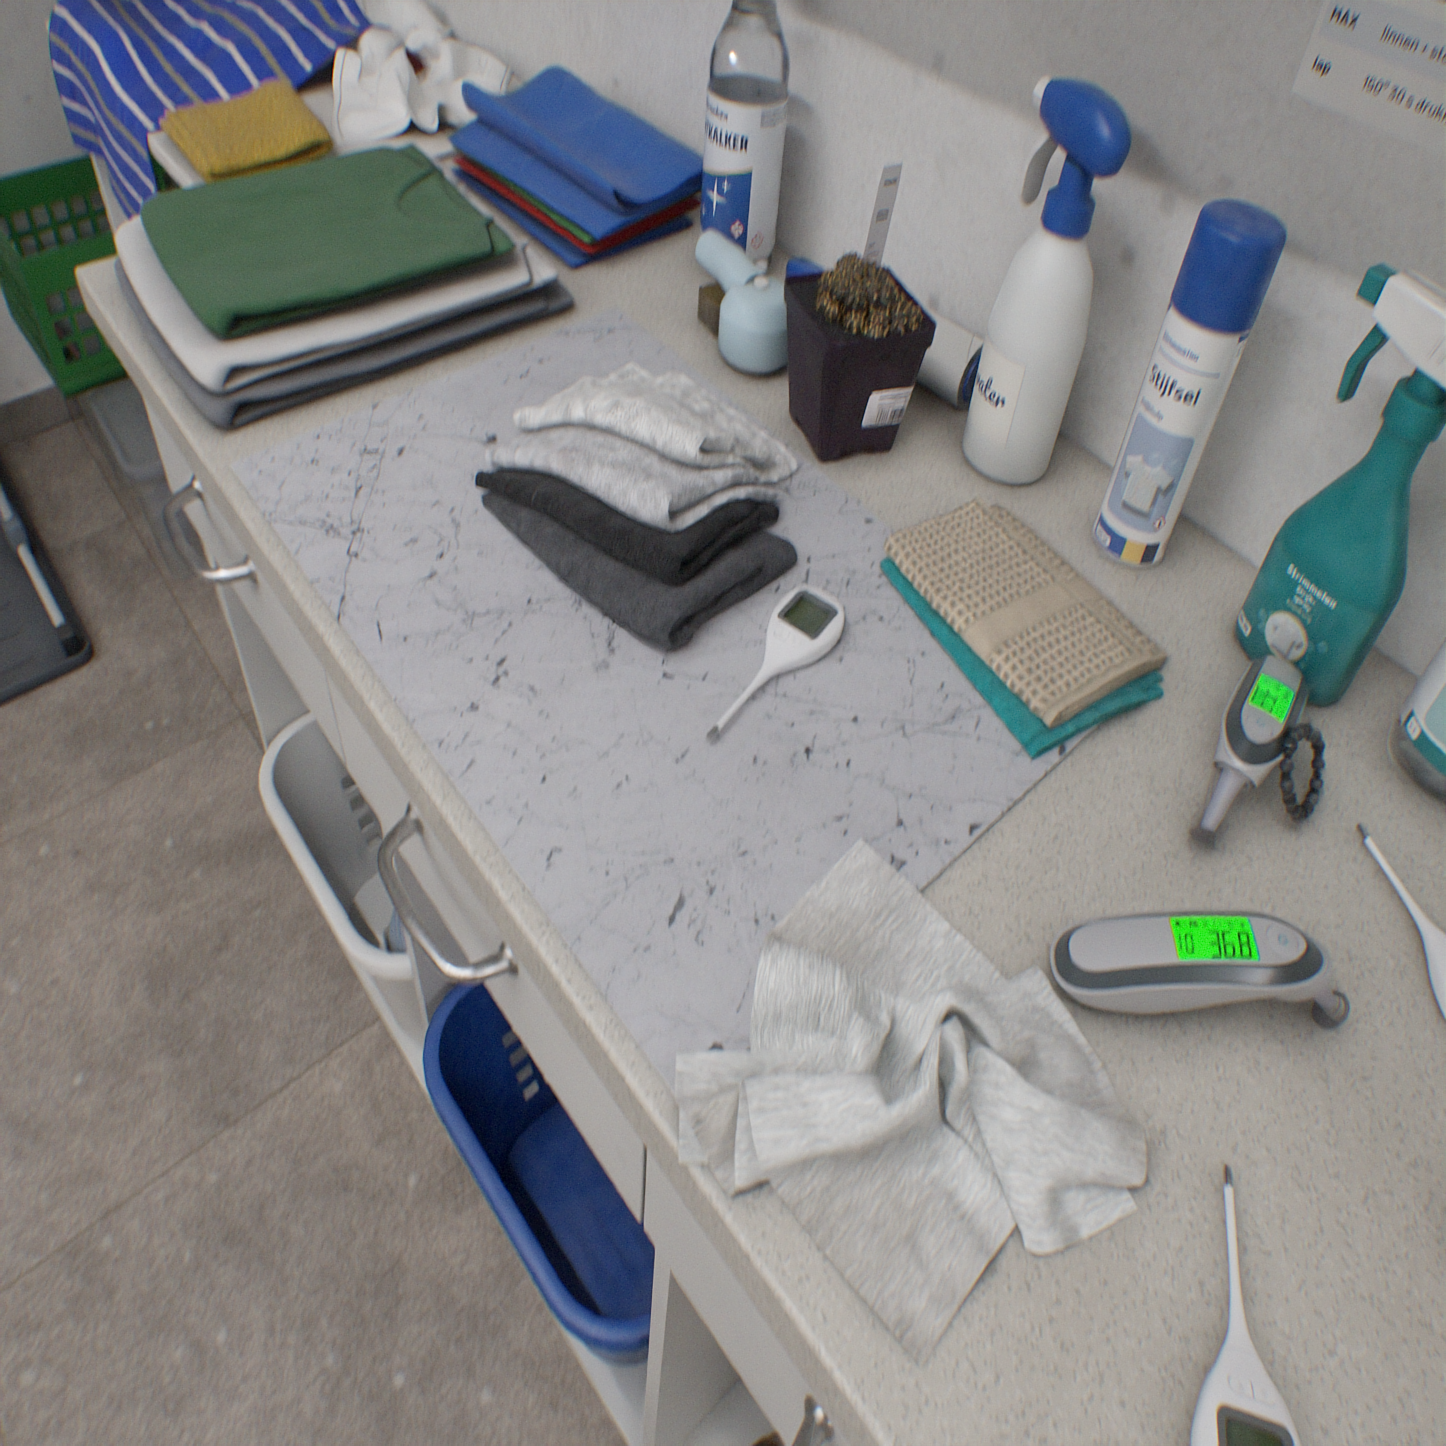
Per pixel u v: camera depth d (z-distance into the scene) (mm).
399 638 667
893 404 806
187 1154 1363
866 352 757
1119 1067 516
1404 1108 511
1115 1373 429
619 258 1020
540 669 658
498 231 919
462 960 1132
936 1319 436
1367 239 648
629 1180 649
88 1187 1326
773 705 652
